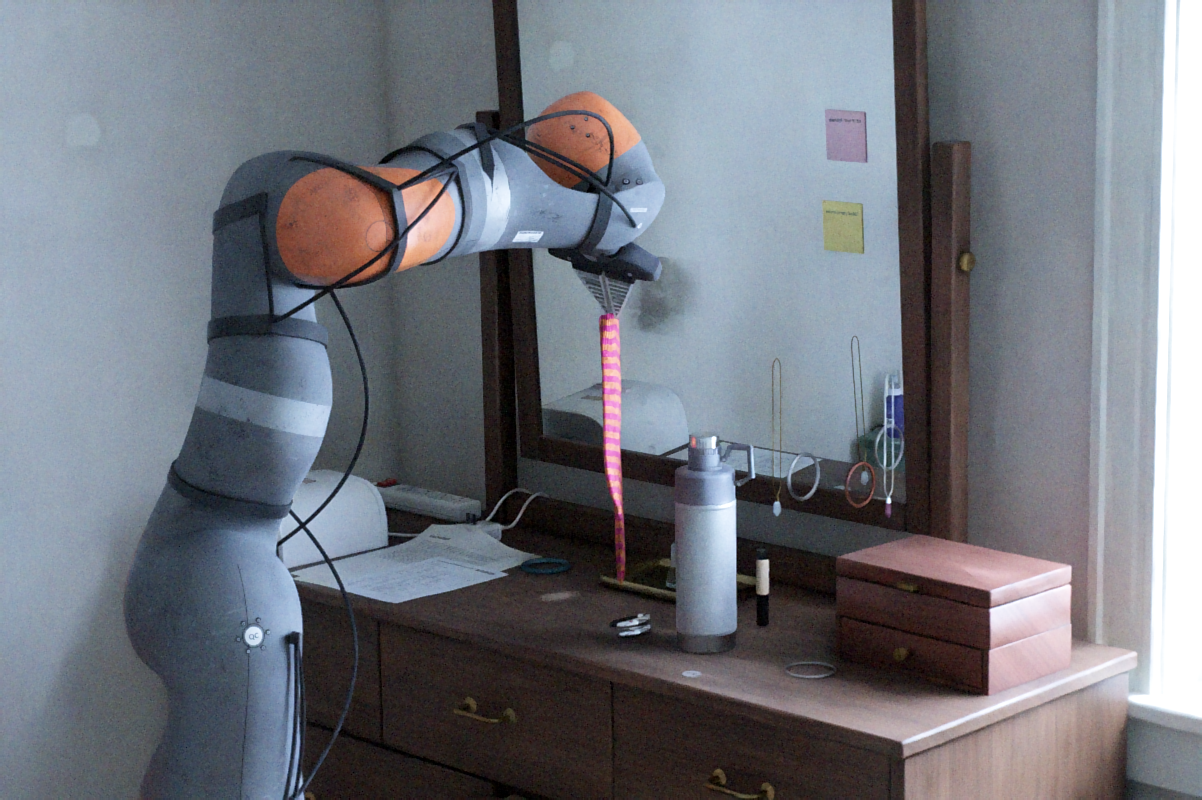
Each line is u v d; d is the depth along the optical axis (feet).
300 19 13.364
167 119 12.854
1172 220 10.656
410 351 14.005
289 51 13.339
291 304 9.084
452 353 13.777
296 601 9.007
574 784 11.157
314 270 8.846
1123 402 10.882
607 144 9.729
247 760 8.942
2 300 12.310
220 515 9.106
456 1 13.358
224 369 8.925
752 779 10.434
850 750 10.055
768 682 10.547
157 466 13.065
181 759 8.938
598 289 10.665
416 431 14.068
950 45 11.284
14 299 12.356
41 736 12.766
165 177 12.887
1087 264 10.969
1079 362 11.070
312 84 13.471
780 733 10.293
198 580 8.827
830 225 11.518
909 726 9.971
